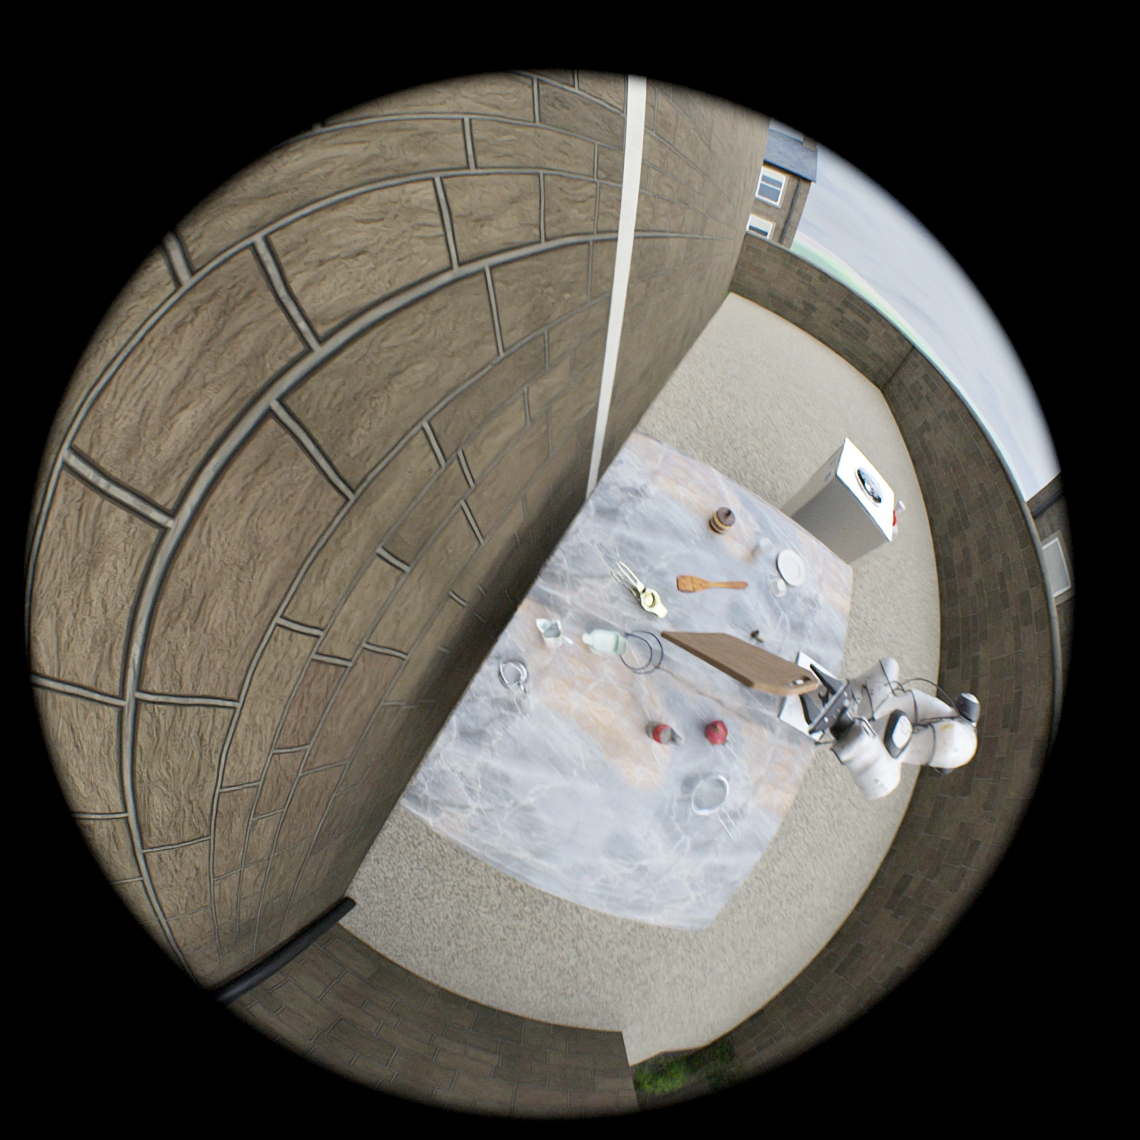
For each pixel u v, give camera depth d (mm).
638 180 274
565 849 744
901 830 951
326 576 470
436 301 322
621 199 336
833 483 1067
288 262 96
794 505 1536
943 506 1768
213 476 191
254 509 275
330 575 479
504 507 1032
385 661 803
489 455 769
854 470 1029
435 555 797
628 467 1142
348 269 169
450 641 1198
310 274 134
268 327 145
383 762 1089
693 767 811
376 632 703
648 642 938
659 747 839
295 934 560
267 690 405
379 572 614
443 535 783
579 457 1470
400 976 847
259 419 216
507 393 666
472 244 268
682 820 756
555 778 821
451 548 857
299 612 436
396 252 196
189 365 83
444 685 1384
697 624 950
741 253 3008
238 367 146
